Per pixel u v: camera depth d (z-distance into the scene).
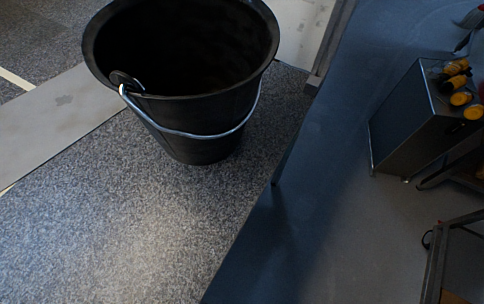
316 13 0.587
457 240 0.975
